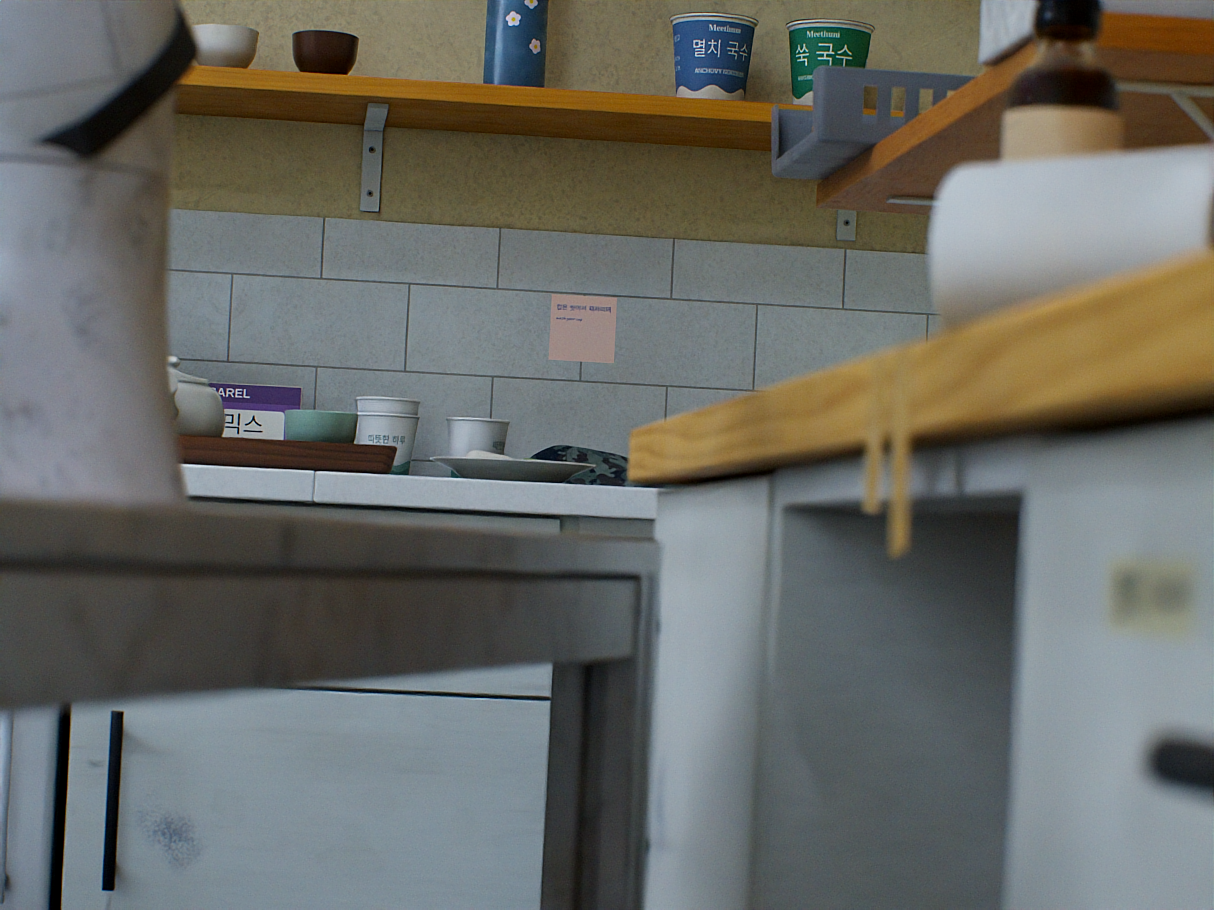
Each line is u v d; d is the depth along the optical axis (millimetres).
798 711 1329
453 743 2816
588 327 3348
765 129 3214
